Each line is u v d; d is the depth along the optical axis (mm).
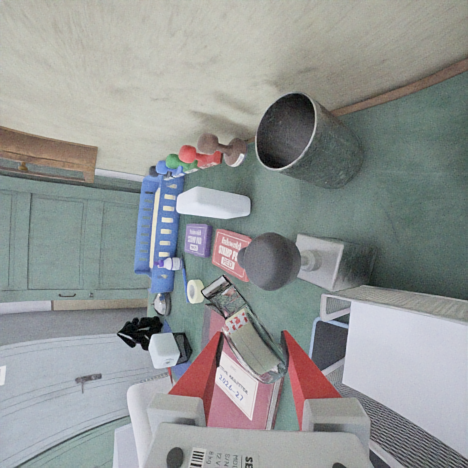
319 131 172
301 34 161
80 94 285
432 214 166
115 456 1227
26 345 1262
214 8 147
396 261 189
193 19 158
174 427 75
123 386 1663
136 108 331
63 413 1419
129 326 674
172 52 198
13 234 1407
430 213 167
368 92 217
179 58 207
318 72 202
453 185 155
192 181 602
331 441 66
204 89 267
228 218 442
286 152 261
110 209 1799
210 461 63
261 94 264
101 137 481
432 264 164
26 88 279
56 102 311
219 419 379
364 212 220
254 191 381
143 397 598
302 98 194
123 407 1674
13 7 171
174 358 509
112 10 157
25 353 1258
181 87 265
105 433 1604
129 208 1890
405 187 185
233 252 394
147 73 235
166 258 643
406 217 183
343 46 166
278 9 143
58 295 1618
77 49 200
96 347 1522
